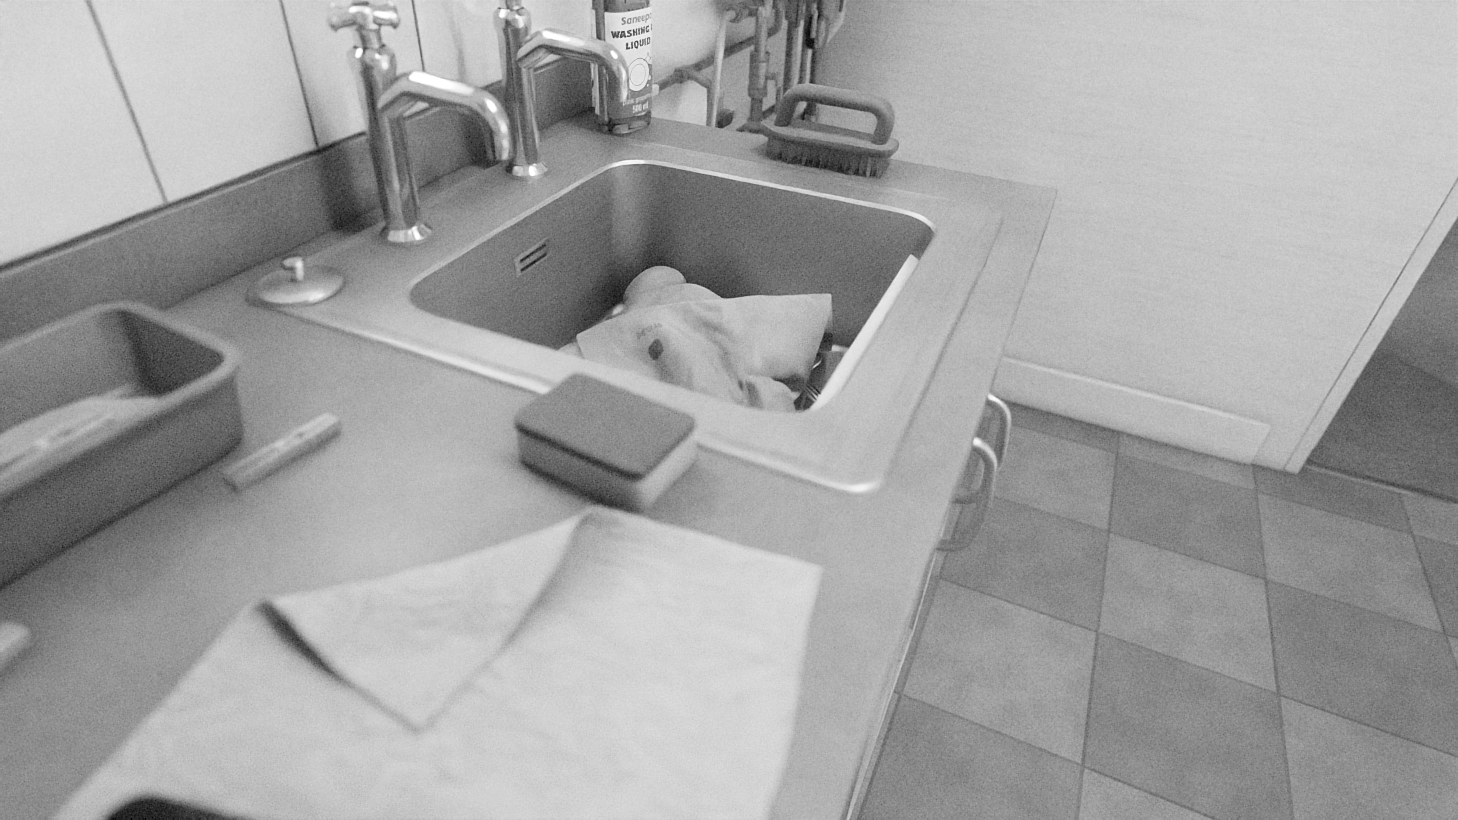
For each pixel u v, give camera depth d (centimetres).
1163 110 167.2
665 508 47.3
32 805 32.4
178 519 45.5
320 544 44.2
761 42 129.9
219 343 49.1
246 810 32.4
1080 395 206.5
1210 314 184.2
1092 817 126.1
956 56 178.8
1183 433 200.0
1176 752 135.4
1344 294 170.6
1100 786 130.3
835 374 66.1
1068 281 194.2
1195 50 159.6
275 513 46.1
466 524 45.8
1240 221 171.8
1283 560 171.7
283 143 70.0
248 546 44.0
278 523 45.4
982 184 90.7
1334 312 173.2
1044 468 194.2
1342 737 138.5
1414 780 132.6
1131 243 183.5
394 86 65.2
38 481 40.3
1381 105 151.8
